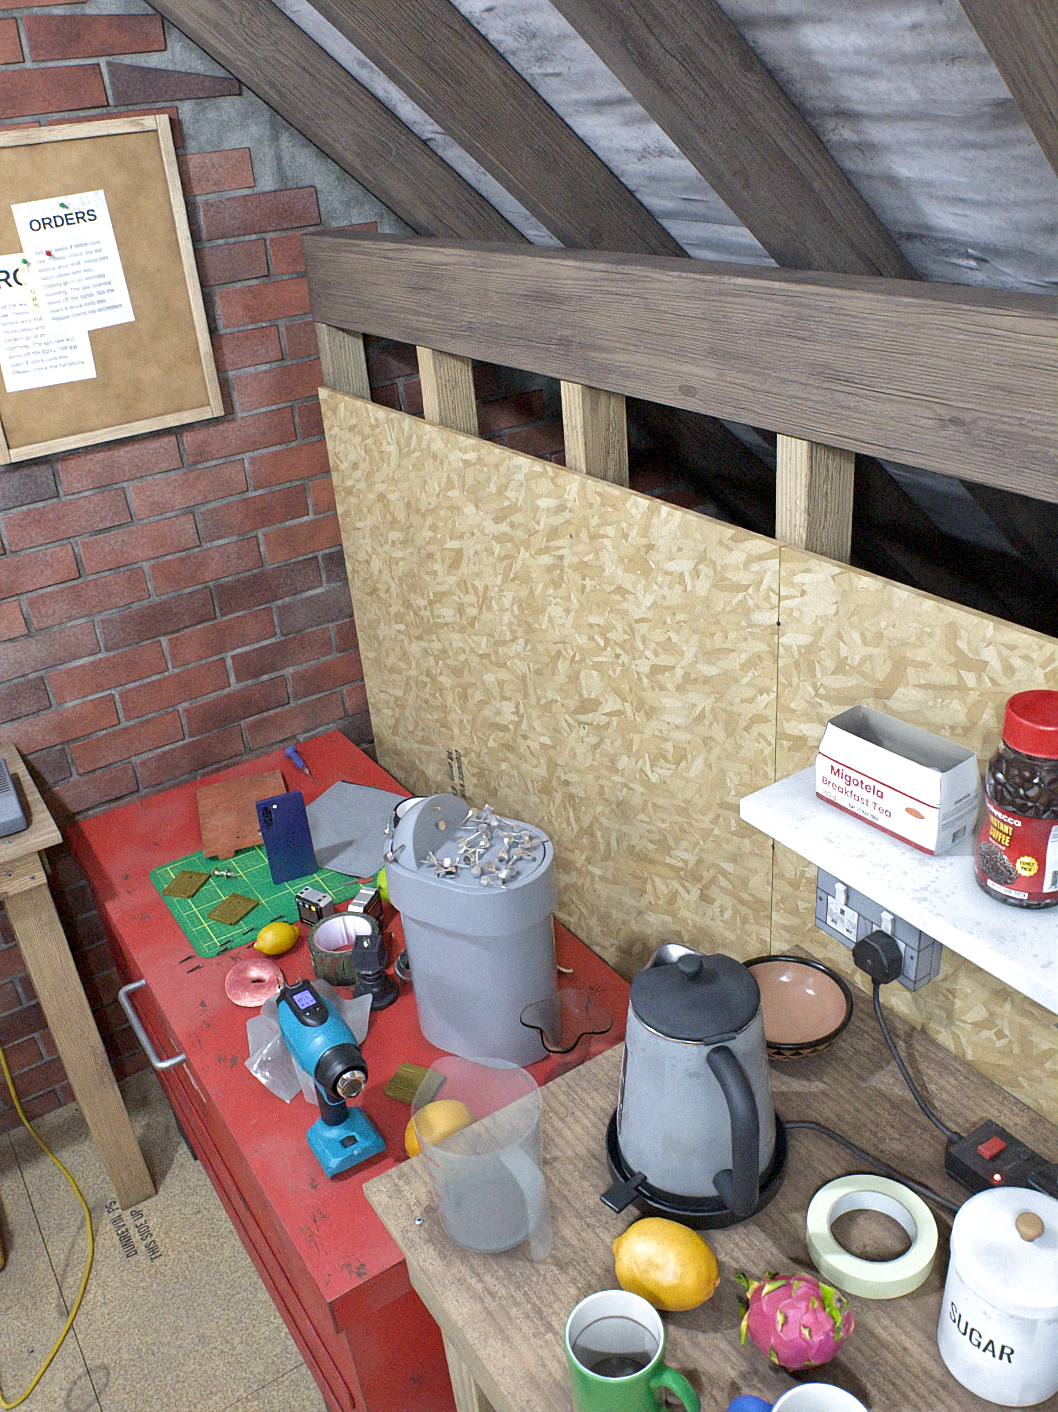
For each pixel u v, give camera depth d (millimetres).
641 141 1345
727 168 1086
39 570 2006
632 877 1743
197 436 2076
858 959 1234
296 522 2247
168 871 2001
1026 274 1135
